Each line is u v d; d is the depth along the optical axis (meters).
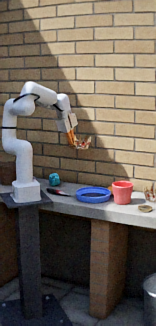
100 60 2.108
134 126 2.104
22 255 2.019
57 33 2.197
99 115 2.191
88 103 2.207
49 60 2.262
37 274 2.073
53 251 2.570
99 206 1.963
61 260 2.556
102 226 1.997
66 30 2.162
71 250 2.497
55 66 2.253
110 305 2.169
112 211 1.905
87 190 2.165
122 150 2.176
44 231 2.568
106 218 1.929
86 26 2.097
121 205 1.968
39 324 2.082
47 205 2.086
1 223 2.436
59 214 2.479
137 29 1.960
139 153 2.127
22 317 2.149
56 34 2.200
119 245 2.153
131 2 1.934
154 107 2.023
